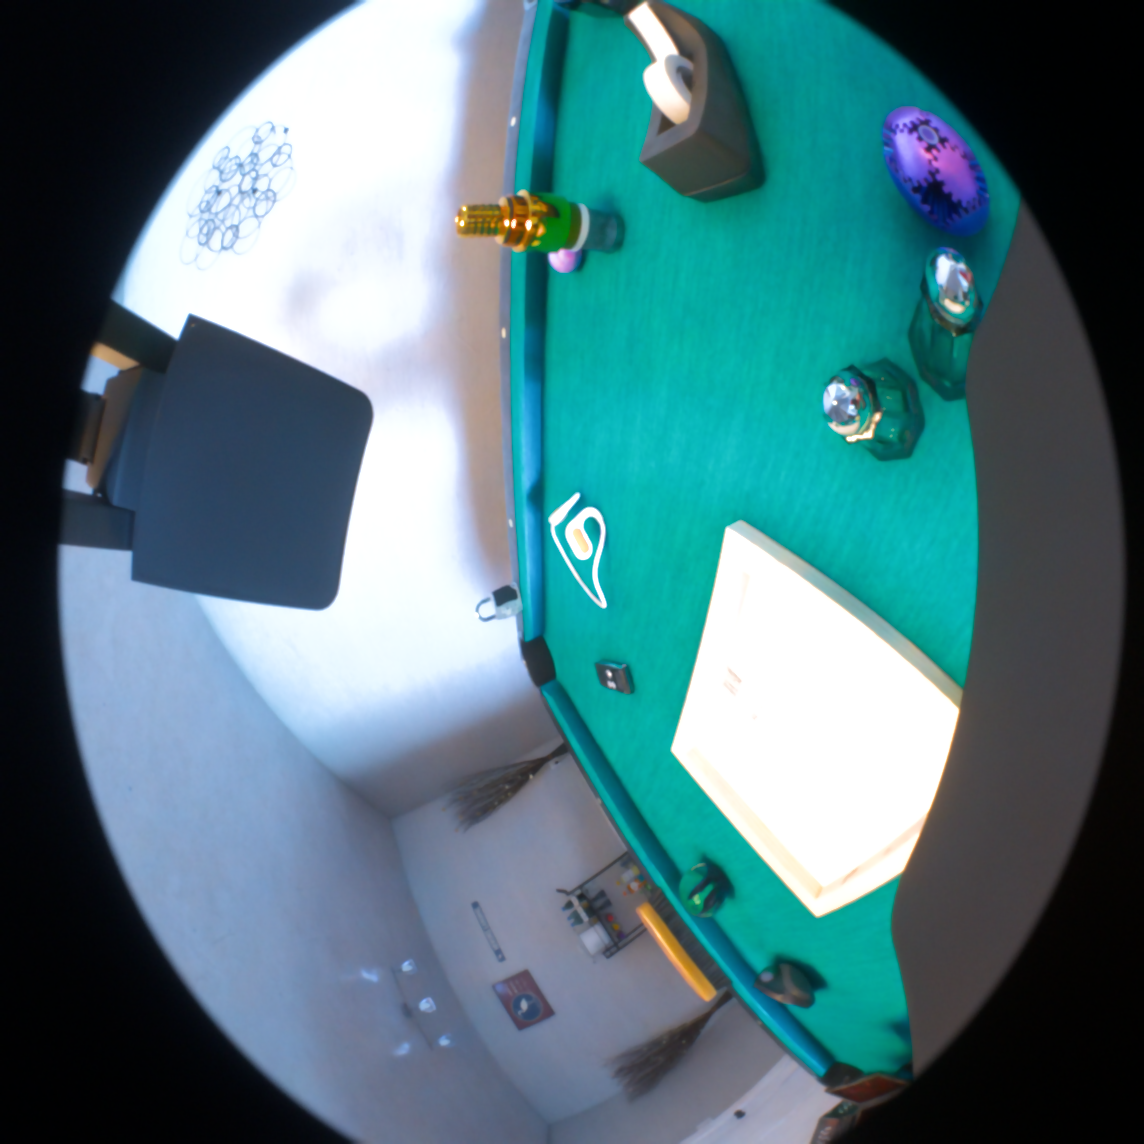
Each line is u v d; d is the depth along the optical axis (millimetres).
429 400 1251
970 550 91
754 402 194
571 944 2185
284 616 1231
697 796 377
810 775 214
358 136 414
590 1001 1780
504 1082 966
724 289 179
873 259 89
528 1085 1023
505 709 2817
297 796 1287
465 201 843
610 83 143
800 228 116
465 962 1899
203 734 632
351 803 2033
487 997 1687
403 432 1252
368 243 736
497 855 2719
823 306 128
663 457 286
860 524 152
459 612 1968
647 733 450
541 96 180
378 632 1669
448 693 2281
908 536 126
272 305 609
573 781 3361
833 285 117
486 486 1649
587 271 288
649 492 316
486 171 798
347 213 608
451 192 790
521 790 3229
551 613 666
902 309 89
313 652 1435
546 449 487
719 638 259
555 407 429
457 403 1335
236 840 576
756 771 271
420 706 2174
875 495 139
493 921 2250
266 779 1034
